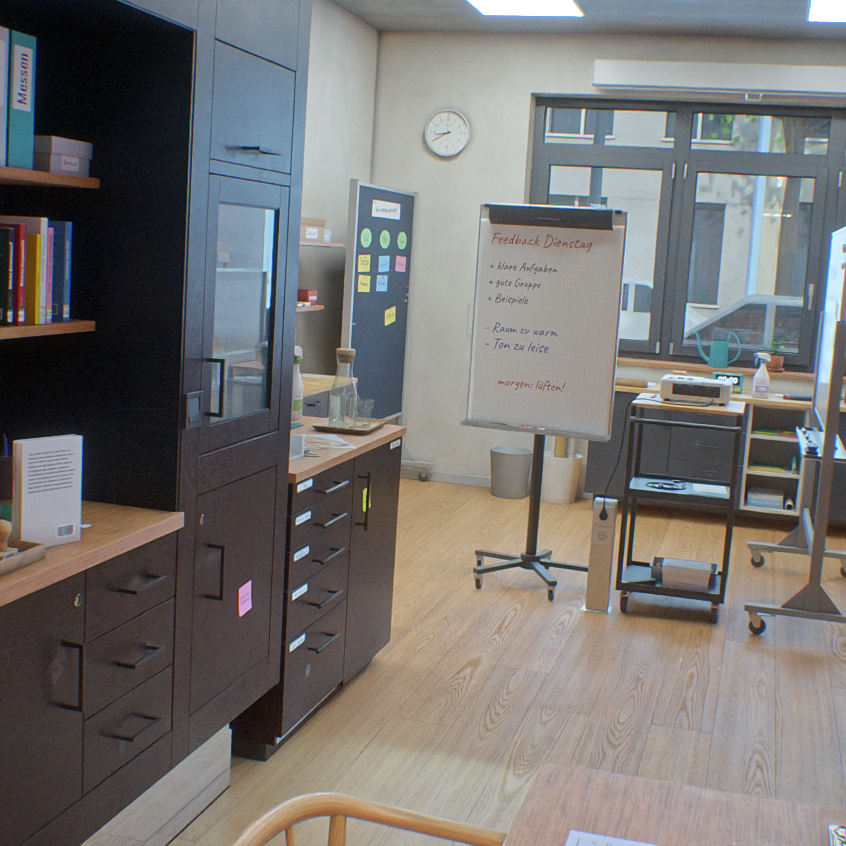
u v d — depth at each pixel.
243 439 3.135
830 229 7.697
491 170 8.036
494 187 8.044
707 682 4.656
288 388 3.397
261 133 3.055
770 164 7.728
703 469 7.451
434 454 8.367
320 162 7.338
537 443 5.808
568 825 1.765
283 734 3.660
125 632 2.623
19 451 2.356
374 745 3.879
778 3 6.490
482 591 5.733
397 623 5.164
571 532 7.082
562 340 5.660
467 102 8.026
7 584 2.155
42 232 2.589
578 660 4.828
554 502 7.881
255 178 3.045
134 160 2.730
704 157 7.854
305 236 6.468
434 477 8.380
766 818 1.821
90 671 2.493
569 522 7.346
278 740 3.681
